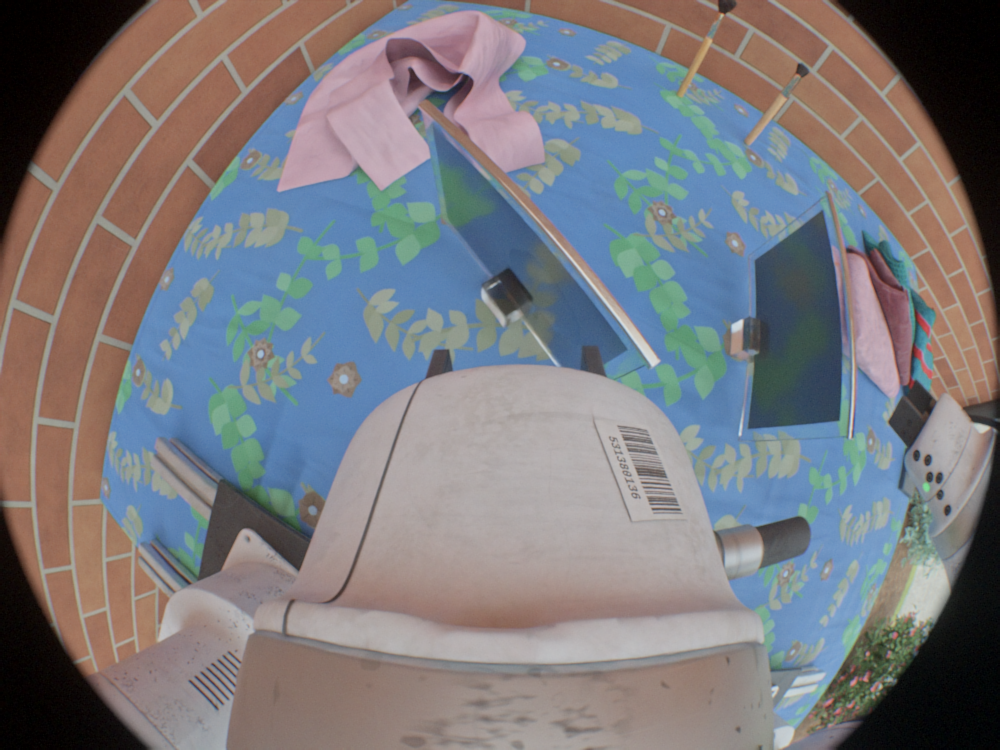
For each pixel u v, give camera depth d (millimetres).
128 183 205
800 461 264
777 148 327
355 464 60
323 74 331
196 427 262
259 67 280
